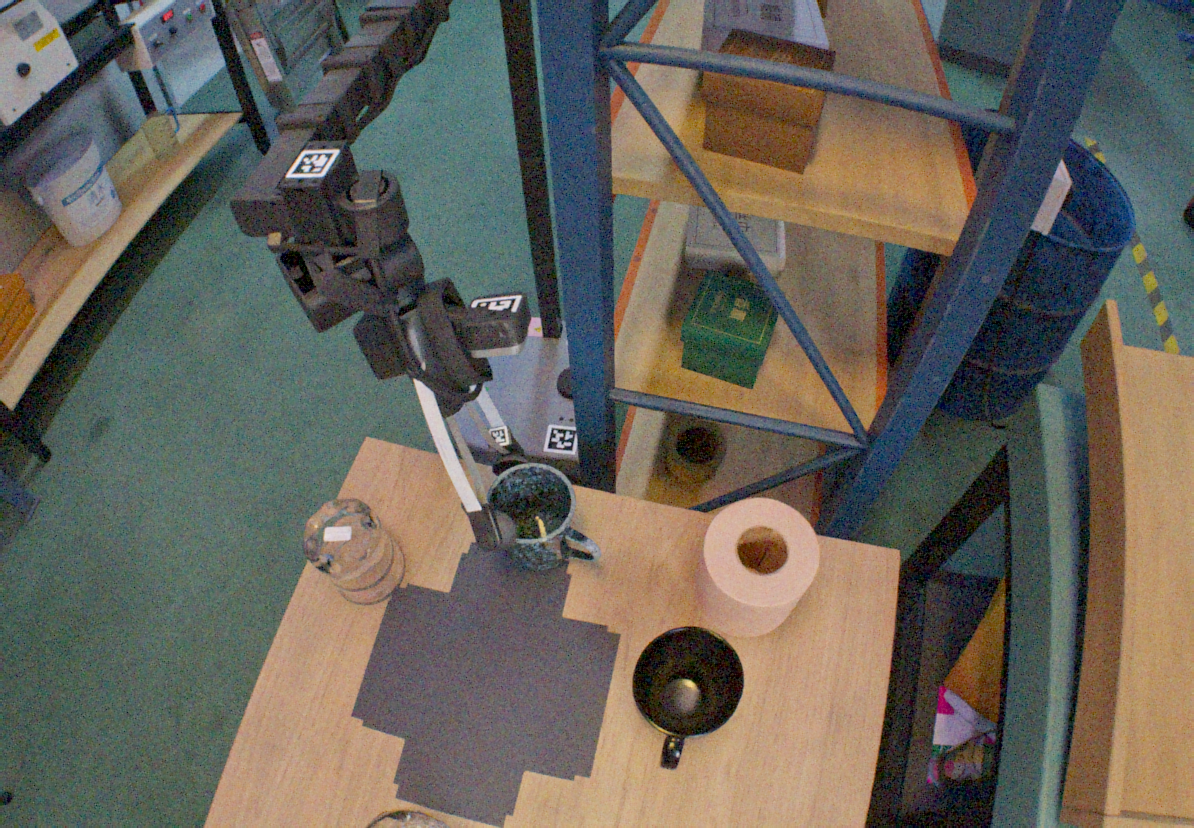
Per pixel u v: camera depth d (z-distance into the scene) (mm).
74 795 1028
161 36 1549
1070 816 412
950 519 961
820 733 593
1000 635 1006
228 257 1929
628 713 616
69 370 1703
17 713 1118
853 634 648
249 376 1657
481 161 2123
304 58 2192
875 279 1024
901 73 754
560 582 696
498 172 2084
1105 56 2823
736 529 616
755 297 886
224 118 2082
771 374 925
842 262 1046
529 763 590
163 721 1146
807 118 571
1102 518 518
